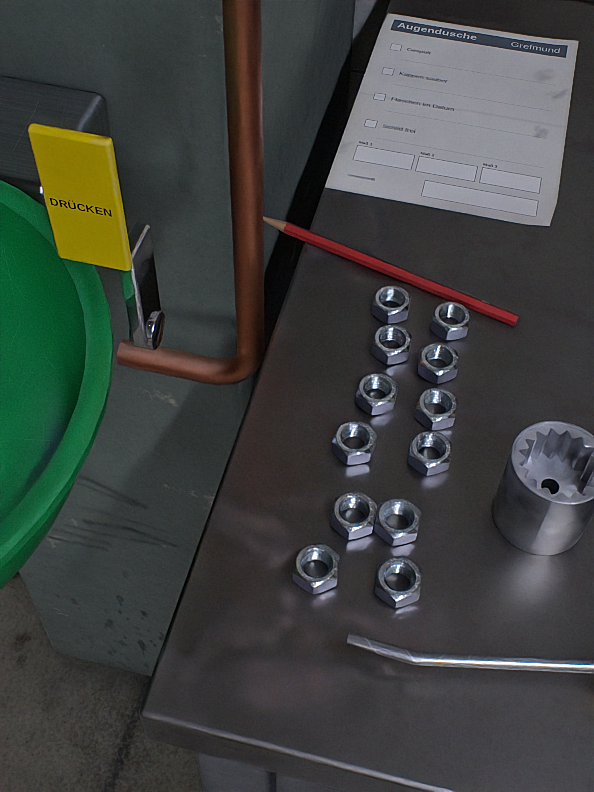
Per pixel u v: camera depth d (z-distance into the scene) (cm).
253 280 55.0
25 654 134.7
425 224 61.2
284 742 41.5
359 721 42.2
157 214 62.3
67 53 54.2
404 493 49.2
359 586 46.0
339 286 57.8
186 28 51.0
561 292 57.9
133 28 51.8
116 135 58.0
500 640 44.6
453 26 74.6
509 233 60.9
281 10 58.7
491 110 68.3
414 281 57.5
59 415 49.3
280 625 44.8
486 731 42.0
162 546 99.9
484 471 50.1
